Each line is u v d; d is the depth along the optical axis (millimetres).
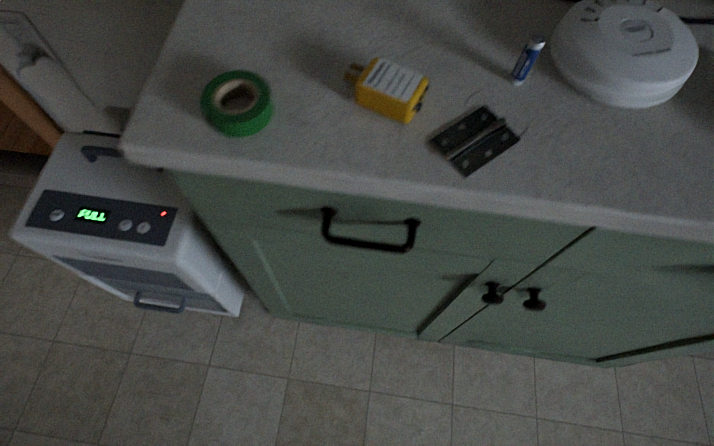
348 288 765
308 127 371
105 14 670
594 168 357
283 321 1187
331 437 1062
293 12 435
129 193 781
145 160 375
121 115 922
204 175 427
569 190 347
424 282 667
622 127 377
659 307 610
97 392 1098
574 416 1092
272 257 666
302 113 378
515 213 363
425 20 433
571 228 414
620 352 908
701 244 404
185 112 376
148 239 740
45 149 1427
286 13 435
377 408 1093
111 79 815
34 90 886
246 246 609
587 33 381
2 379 1108
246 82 368
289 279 769
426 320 905
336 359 1144
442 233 469
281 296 871
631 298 594
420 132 371
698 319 633
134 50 734
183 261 748
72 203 769
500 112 382
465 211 414
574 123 378
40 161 1400
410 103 351
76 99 893
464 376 1130
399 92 355
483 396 1109
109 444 1047
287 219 497
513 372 1137
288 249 620
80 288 1219
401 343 1166
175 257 732
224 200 475
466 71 403
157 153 361
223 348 1152
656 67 364
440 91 392
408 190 354
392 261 601
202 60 404
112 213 761
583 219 355
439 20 434
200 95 385
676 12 445
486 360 1149
